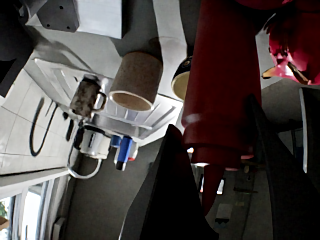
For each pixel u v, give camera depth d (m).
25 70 0.428
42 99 0.604
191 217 0.101
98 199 1.791
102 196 1.815
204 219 0.112
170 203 0.090
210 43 0.099
